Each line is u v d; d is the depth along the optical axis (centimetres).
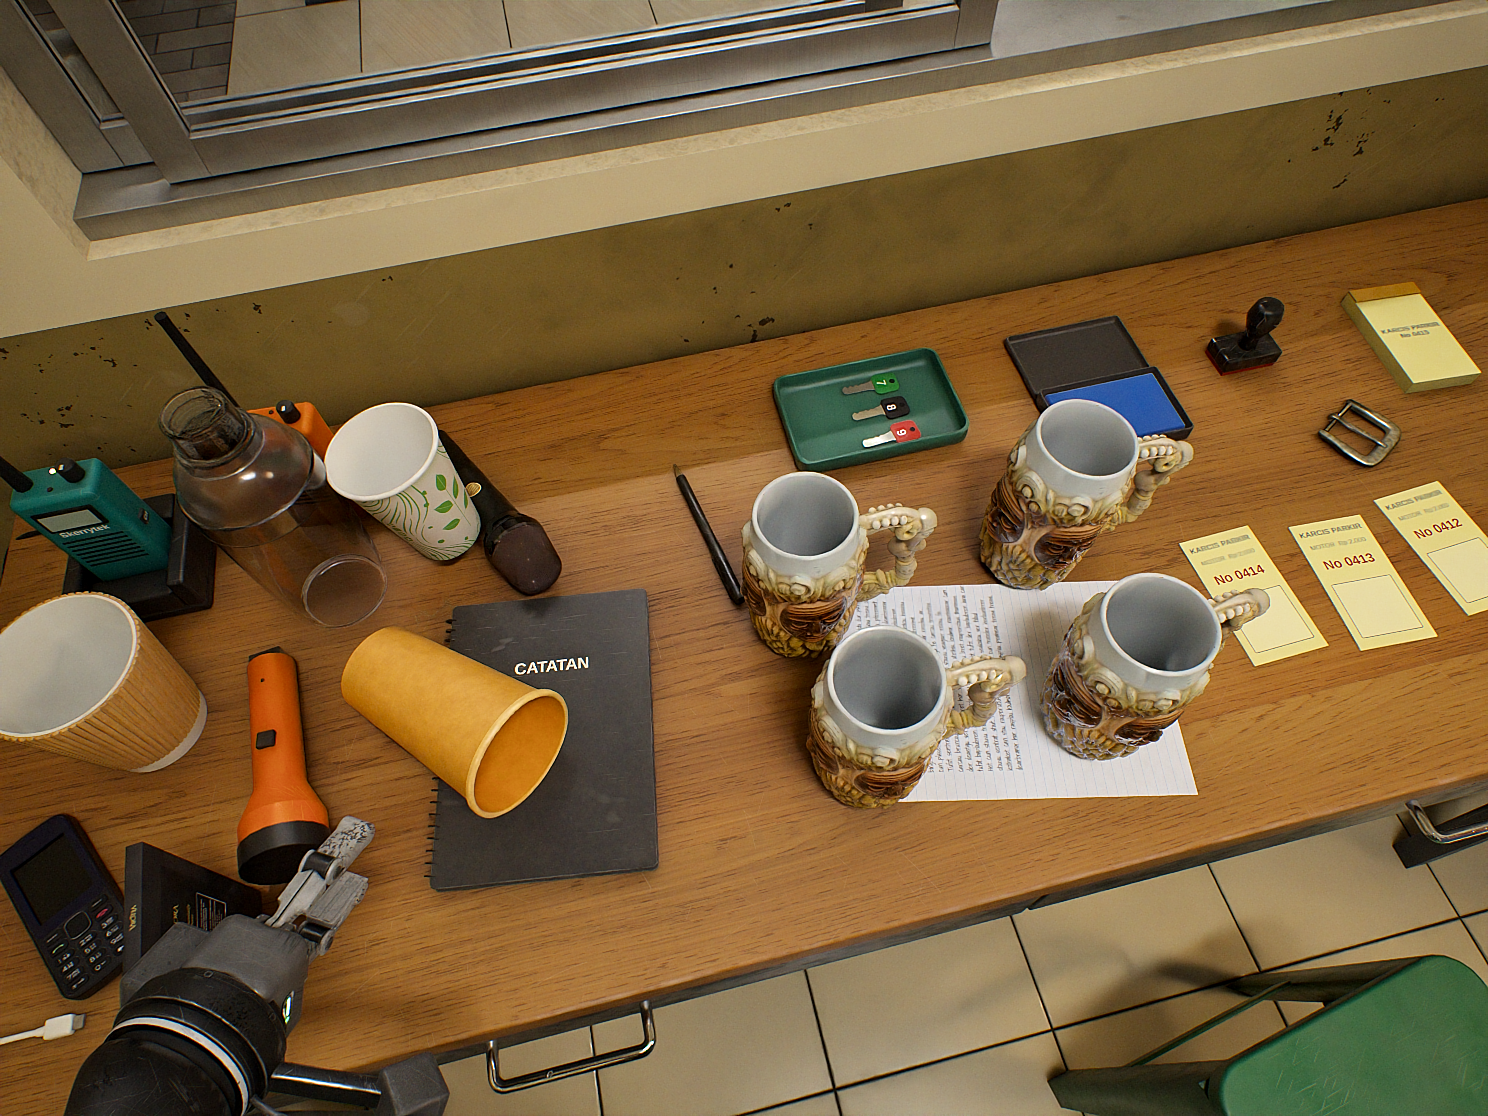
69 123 62.5
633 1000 58.9
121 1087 32.9
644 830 60.9
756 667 68.0
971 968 125.4
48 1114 54.6
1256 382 80.5
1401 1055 79.6
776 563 57.0
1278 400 79.3
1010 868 60.0
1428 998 81.8
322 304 71.5
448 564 73.6
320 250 67.5
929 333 84.8
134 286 66.5
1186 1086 83.9
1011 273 86.2
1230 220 87.0
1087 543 63.7
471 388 82.6
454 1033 56.1
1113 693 53.5
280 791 59.3
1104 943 126.4
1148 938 126.6
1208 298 85.9
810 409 80.1
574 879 60.6
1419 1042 80.0
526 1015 56.4
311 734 66.5
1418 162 86.3
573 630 68.8
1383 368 80.8
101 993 57.9
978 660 53.6
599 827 61.1
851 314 85.8
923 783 63.0
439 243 69.3
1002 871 59.9
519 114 66.2
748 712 66.2
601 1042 122.3
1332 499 73.9
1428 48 75.4
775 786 63.3
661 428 80.1
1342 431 77.4
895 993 124.1
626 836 60.7
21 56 58.6
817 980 125.3
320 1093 38.4
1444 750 63.0
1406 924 126.4
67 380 71.9
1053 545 63.4
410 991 57.4
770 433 79.4
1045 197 79.3
